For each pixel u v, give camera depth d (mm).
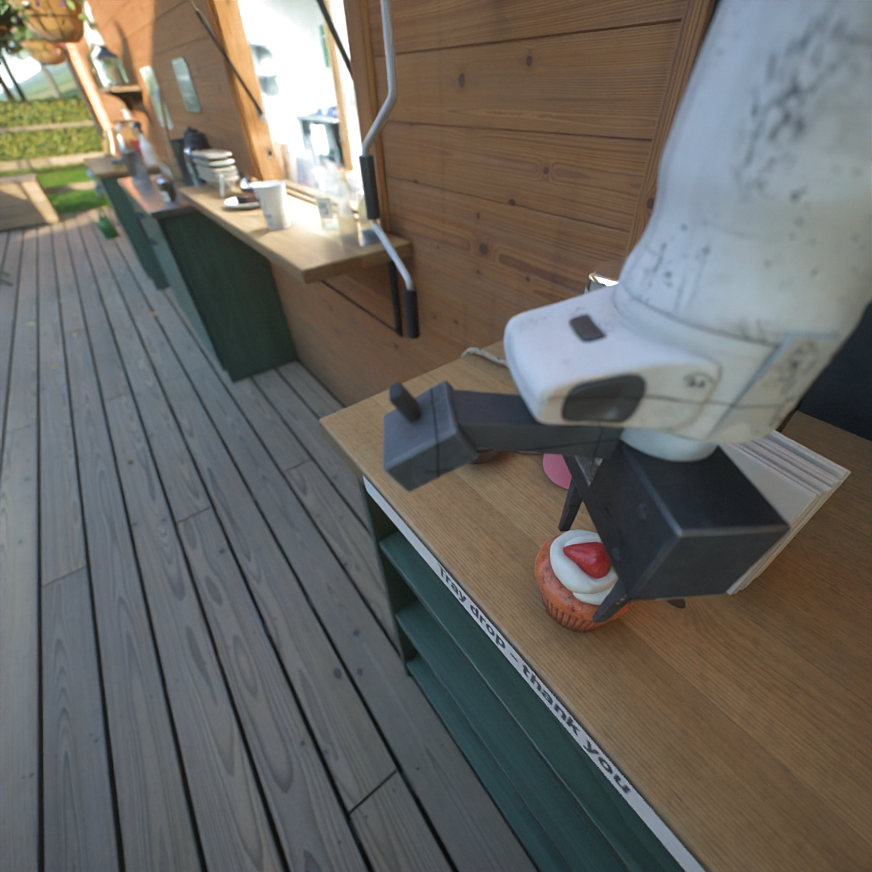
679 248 150
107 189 3065
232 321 2230
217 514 1706
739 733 278
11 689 1205
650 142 545
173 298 3414
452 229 927
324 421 550
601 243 658
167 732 1110
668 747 274
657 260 159
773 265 133
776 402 159
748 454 297
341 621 1320
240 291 2178
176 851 936
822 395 502
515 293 854
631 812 467
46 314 3264
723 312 144
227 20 1443
